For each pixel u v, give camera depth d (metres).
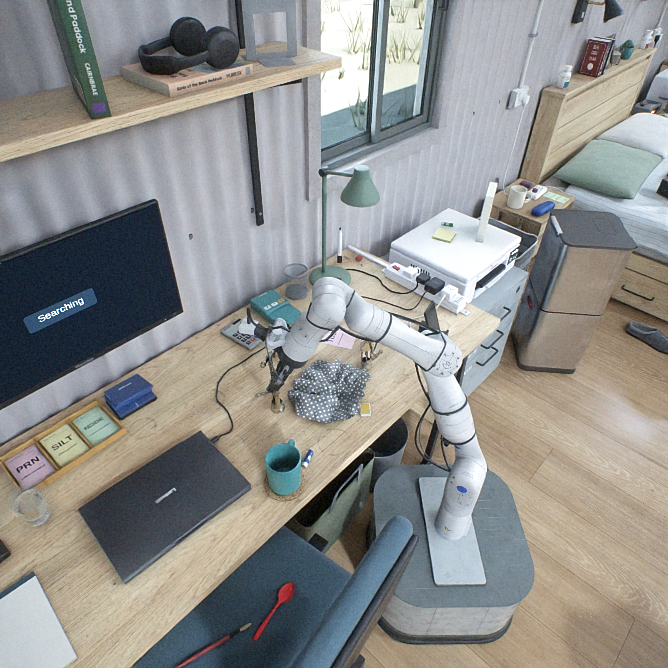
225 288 1.660
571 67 2.598
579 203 2.803
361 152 1.876
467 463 1.383
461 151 2.376
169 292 1.259
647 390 2.457
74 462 1.229
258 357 1.532
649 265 2.718
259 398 1.411
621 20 3.044
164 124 1.237
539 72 2.566
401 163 2.068
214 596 1.271
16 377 1.065
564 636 1.647
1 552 1.061
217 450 1.254
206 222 1.464
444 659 1.592
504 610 1.465
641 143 3.116
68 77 1.033
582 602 1.726
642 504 2.003
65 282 1.046
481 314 1.702
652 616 1.696
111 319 1.171
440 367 1.155
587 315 2.282
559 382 2.487
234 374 1.478
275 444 1.297
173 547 1.087
